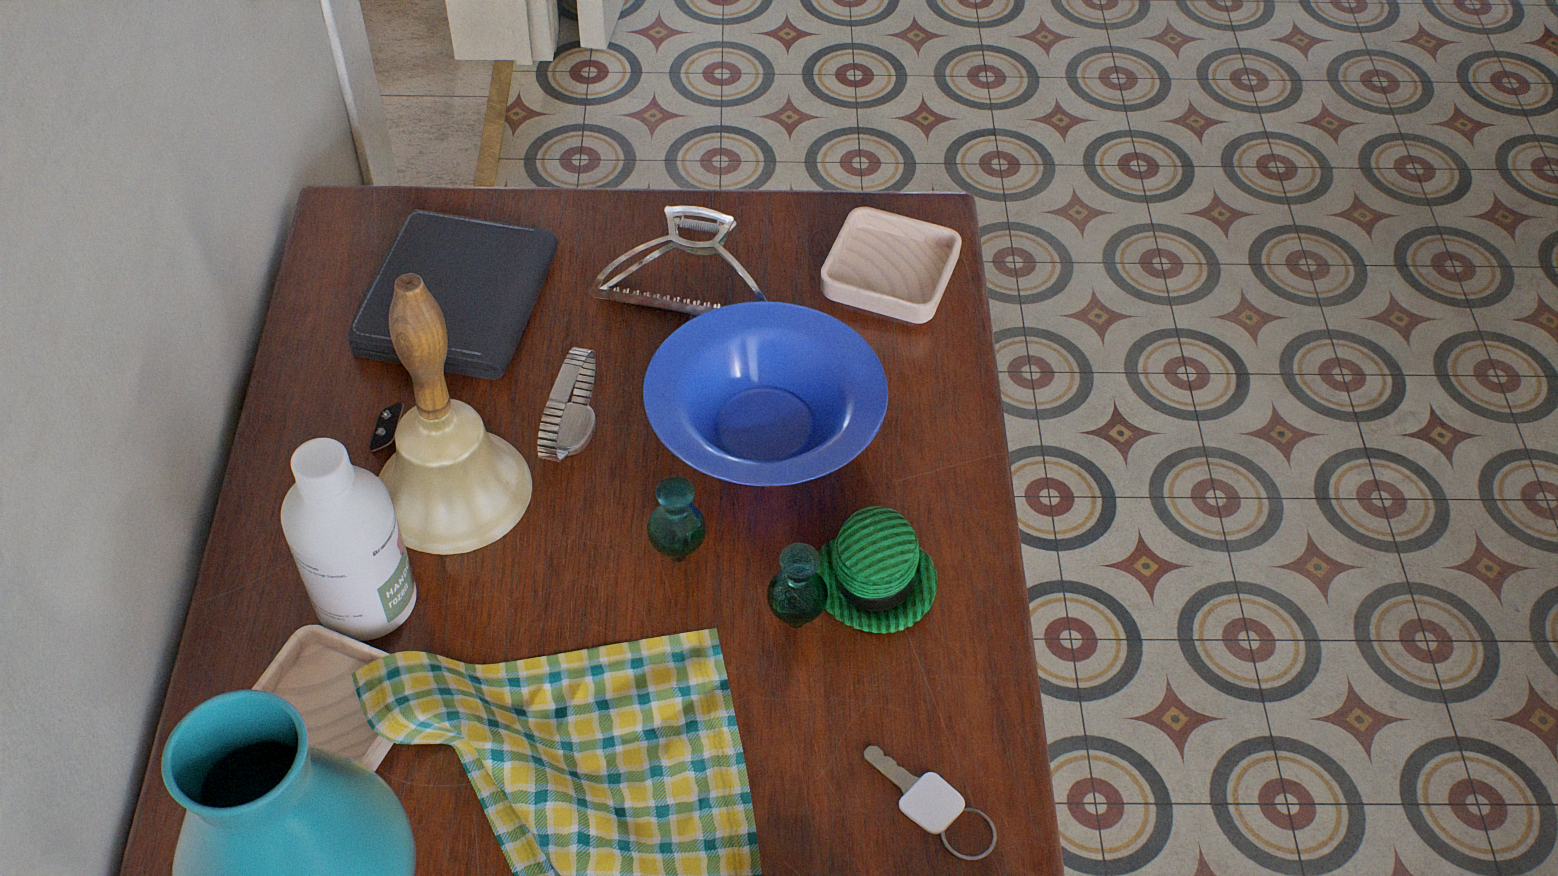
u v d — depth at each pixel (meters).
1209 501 1.869
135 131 0.738
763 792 0.724
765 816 0.717
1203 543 1.830
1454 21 2.476
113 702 0.717
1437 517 1.861
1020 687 0.762
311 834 0.568
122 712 0.727
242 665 0.761
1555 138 2.302
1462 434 1.943
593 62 2.368
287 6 0.985
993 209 2.182
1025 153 2.257
